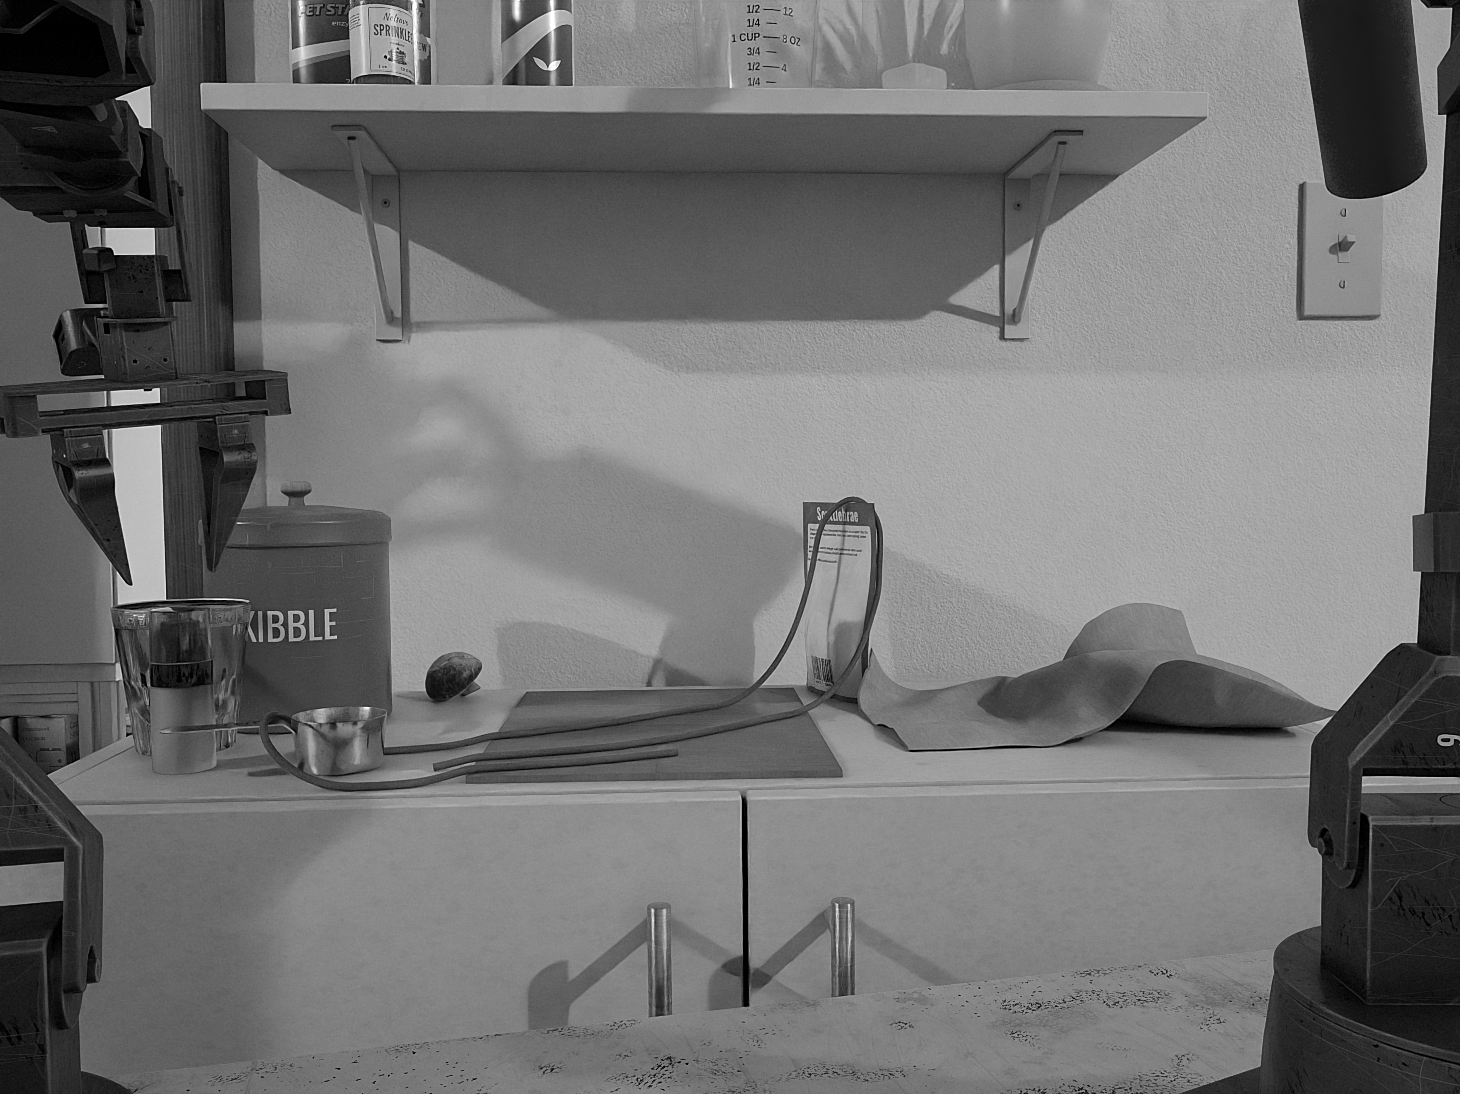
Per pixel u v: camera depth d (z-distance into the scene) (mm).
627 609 1079
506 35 964
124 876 670
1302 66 1088
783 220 1069
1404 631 1119
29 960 297
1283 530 1108
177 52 1020
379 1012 681
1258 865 705
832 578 999
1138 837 700
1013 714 891
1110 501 1098
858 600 964
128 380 709
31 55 394
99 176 602
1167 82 1082
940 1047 559
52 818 308
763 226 1069
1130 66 1079
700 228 1066
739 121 912
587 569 1075
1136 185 1085
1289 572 1110
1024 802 695
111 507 708
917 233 1076
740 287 1070
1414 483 1112
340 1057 554
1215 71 1084
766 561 1083
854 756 780
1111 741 818
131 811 669
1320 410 1104
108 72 394
